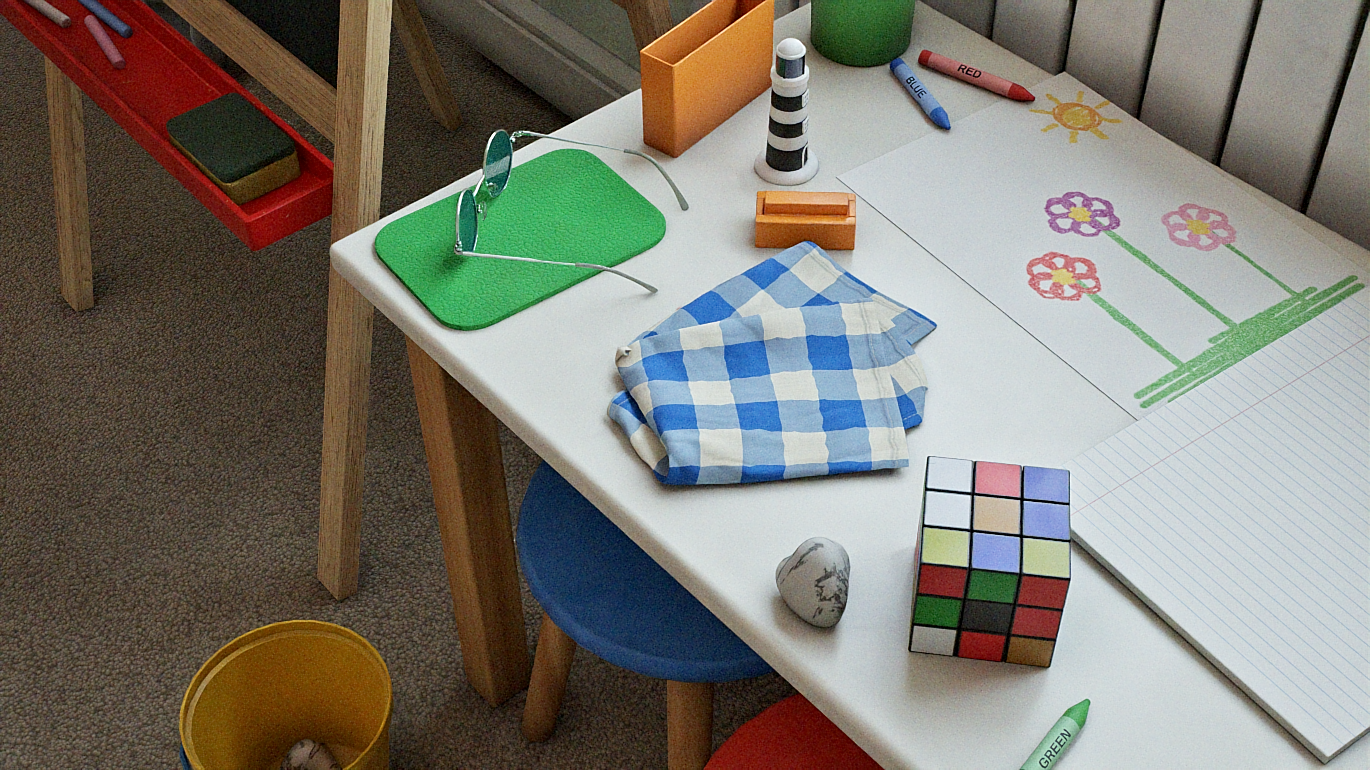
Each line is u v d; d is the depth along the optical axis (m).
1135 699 0.842
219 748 1.306
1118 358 1.013
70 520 1.570
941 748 0.823
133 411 1.670
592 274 1.072
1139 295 1.052
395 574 1.519
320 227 1.867
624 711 1.412
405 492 1.588
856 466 0.945
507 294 1.056
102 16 1.466
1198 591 0.878
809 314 1.018
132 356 1.725
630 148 1.168
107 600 1.503
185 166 1.288
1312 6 1.061
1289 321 1.033
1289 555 0.894
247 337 1.743
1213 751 0.820
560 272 1.070
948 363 1.013
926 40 1.255
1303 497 0.922
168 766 1.381
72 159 1.665
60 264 1.760
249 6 1.297
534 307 1.054
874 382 0.993
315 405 1.672
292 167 1.301
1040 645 0.843
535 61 2.006
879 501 0.936
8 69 2.094
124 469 1.615
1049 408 0.985
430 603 1.495
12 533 1.560
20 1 1.499
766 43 1.184
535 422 0.984
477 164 1.943
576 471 0.959
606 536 1.169
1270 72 1.110
